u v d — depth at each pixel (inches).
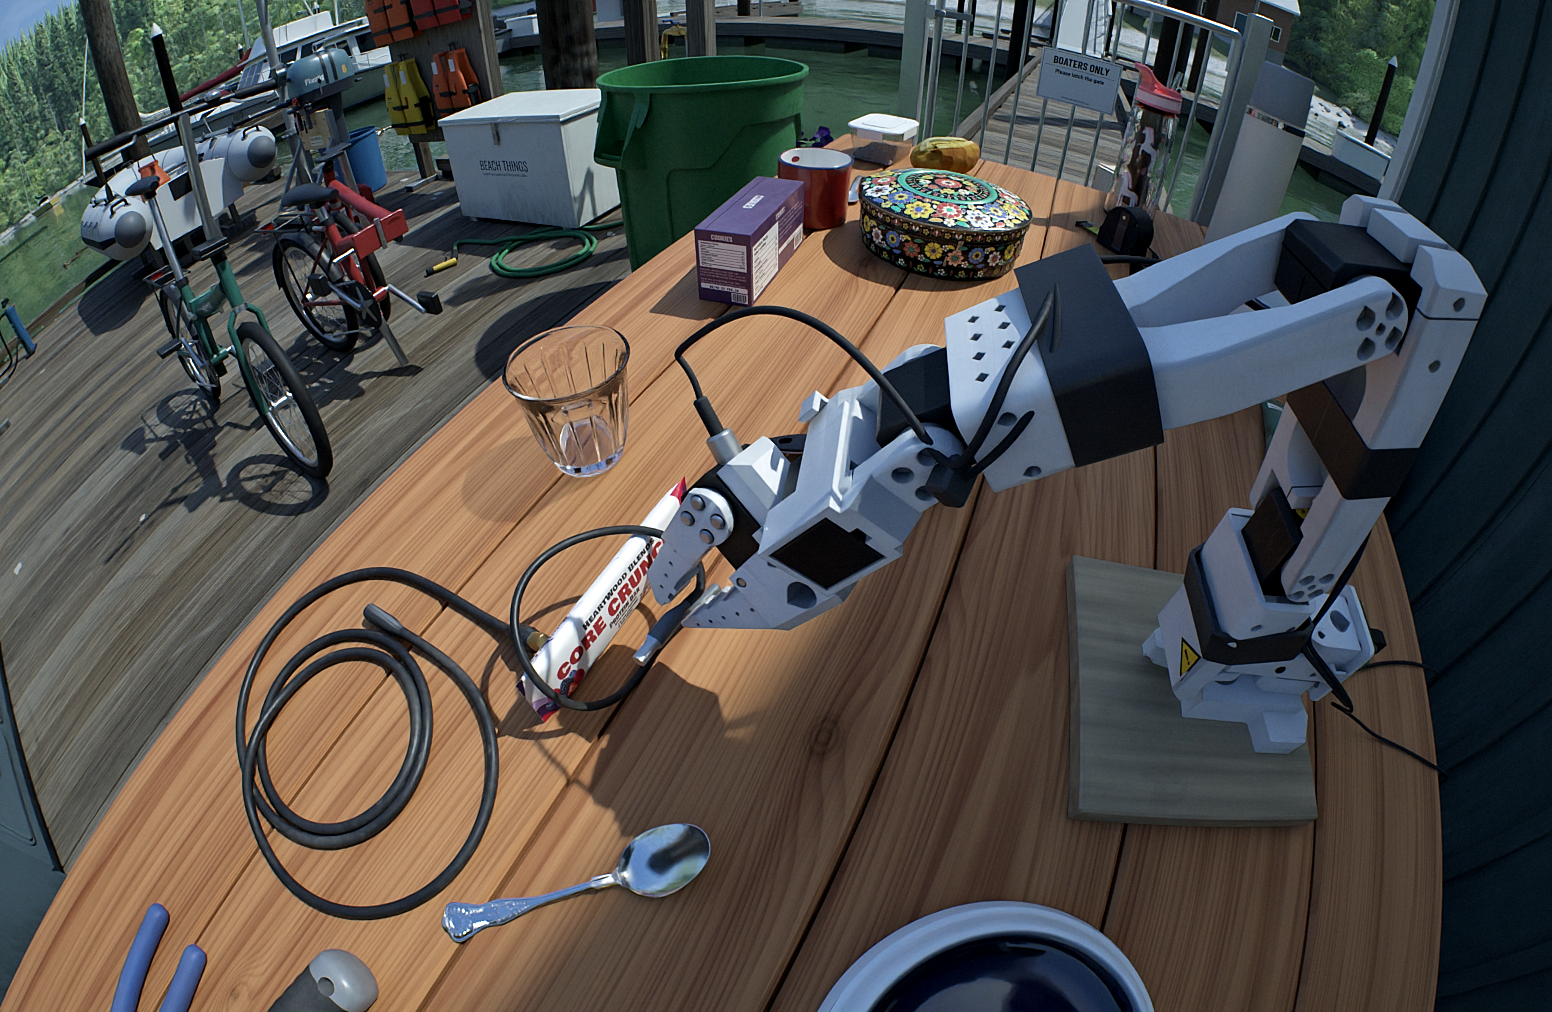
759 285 22.18
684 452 16.73
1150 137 26.56
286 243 62.07
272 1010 5.54
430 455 16.66
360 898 8.26
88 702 34.39
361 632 12.15
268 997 6.31
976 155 33.05
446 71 101.22
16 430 67.69
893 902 9.01
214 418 65.77
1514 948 11.68
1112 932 8.18
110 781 29.89
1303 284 4.86
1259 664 9.03
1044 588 13.62
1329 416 5.82
